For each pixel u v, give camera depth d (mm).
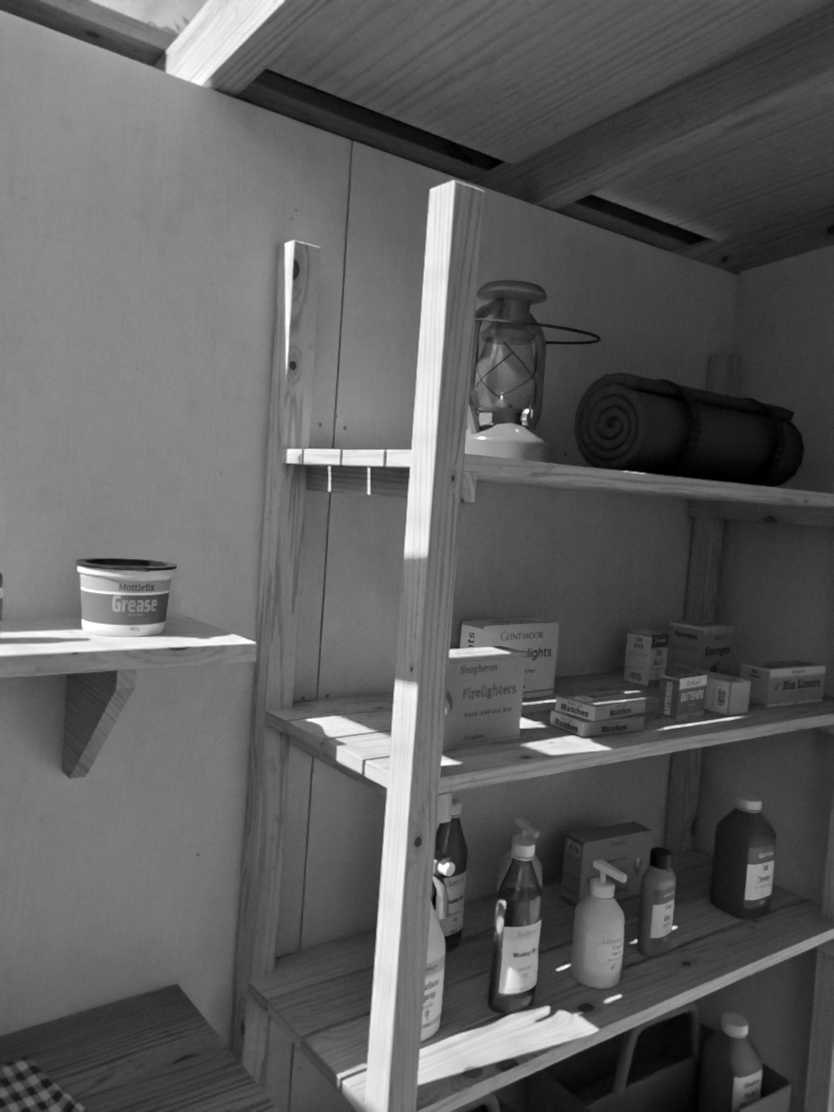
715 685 1358
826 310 1606
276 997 1166
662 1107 1536
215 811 1190
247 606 1187
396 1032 939
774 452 1446
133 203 1049
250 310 1148
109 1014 1104
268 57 1033
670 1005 1230
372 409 1273
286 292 1140
